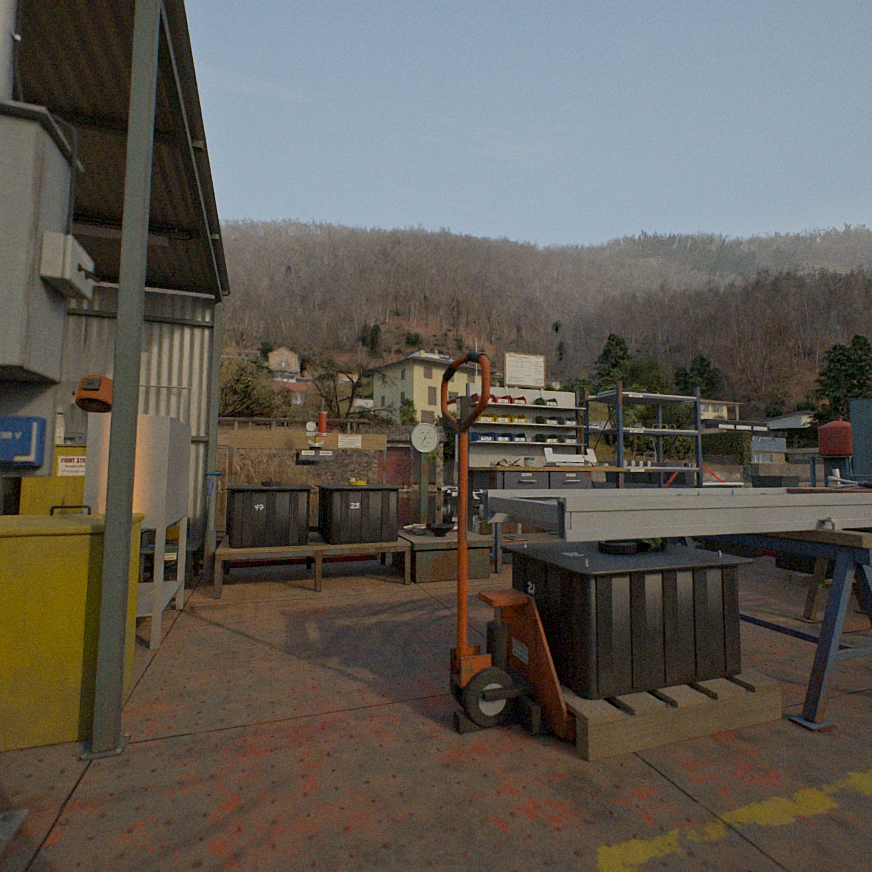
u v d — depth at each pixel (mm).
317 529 4103
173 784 1279
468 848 1071
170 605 2942
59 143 1035
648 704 1483
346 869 1012
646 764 1382
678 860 1042
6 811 1136
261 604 2976
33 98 2182
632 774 1336
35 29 1871
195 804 1204
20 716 1435
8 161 940
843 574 1695
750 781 1310
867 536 1678
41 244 978
